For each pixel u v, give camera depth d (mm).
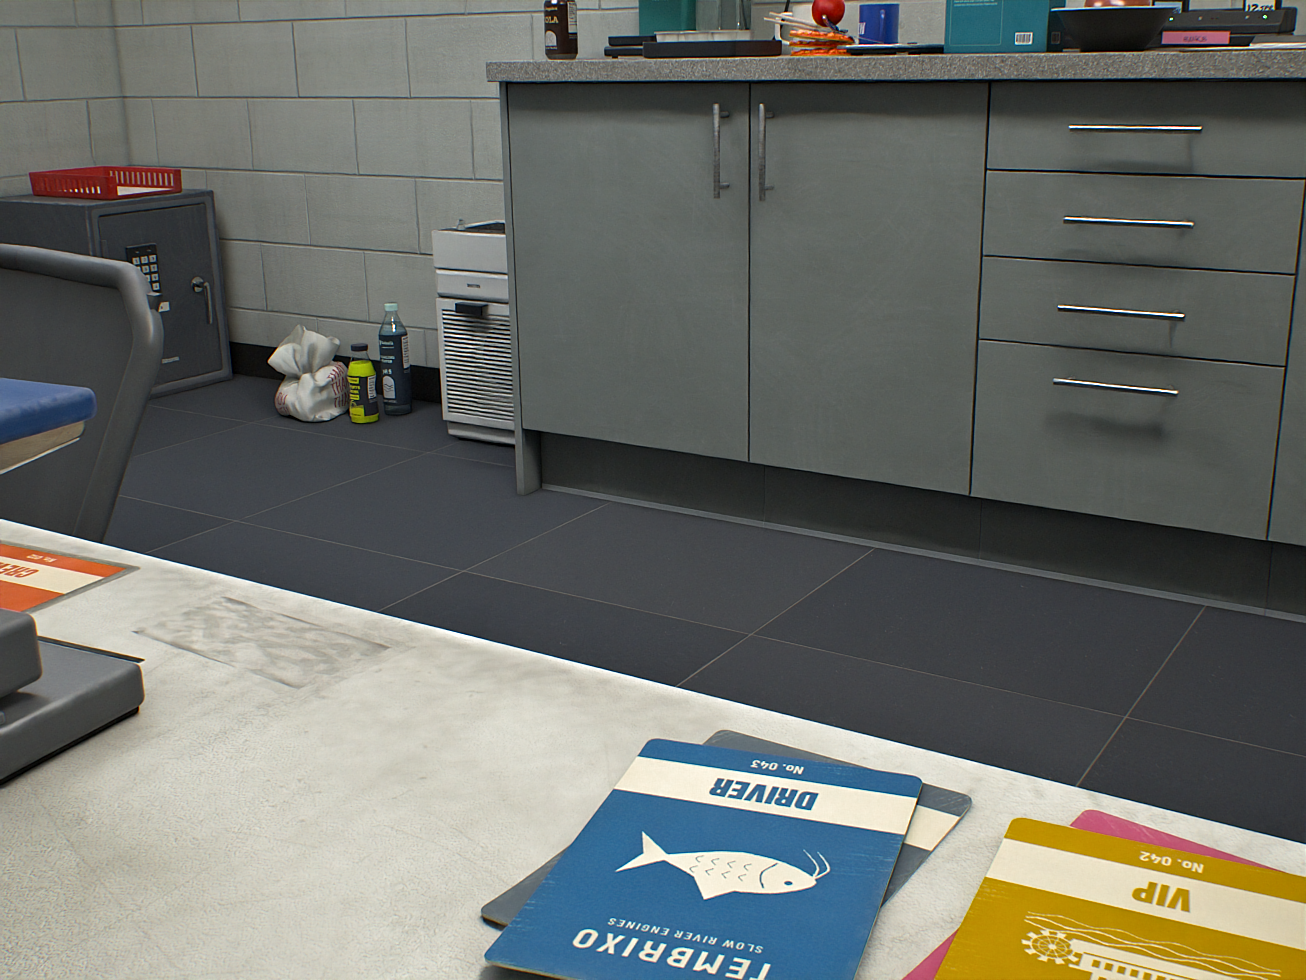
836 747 404
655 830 358
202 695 445
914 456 2635
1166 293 2325
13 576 547
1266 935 312
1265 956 304
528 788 385
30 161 4161
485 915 326
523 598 2568
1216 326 2296
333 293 4123
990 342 2503
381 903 334
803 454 2759
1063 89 2331
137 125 4386
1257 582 2427
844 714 2101
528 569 2711
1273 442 2294
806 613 2477
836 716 2095
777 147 2627
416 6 3709
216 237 4222
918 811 368
